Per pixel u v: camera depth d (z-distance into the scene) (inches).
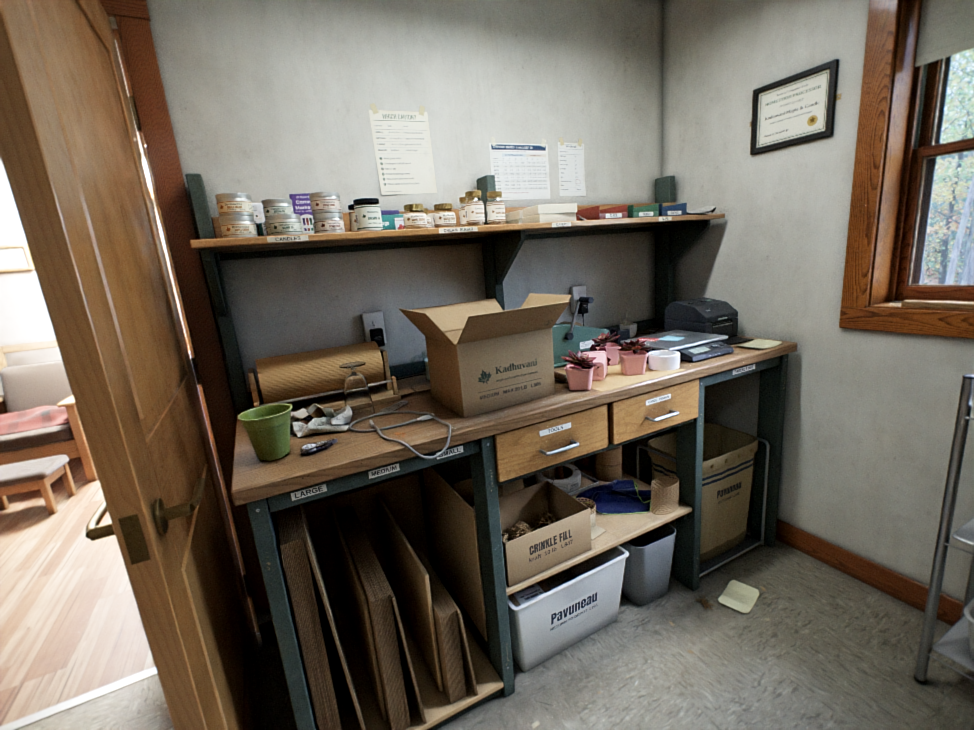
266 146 57.15
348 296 64.71
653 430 58.92
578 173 78.91
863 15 57.15
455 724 52.59
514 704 54.35
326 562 67.67
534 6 70.27
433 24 63.89
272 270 59.75
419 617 56.79
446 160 67.94
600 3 75.43
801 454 73.67
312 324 63.12
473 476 51.27
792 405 73.55
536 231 68.15
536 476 75.44
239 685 46.99
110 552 93.03
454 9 64.86
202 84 53.21
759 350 66.94
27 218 23.34
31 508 115.38
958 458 46.18
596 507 68.37
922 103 58.55
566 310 82.61
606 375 60.63
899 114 57.32
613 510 67.22
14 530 105.15
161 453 34.25
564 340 67.71
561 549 56.47
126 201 39.85
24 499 120.87
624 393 54.79
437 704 52.56
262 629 66.26
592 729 50.77
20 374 135.95
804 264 68.26
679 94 81.50
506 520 63.40
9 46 22.06
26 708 59.33
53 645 69.62
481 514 51.17
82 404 25.60
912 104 57.94
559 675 57.58
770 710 51.17
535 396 53.05
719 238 79.61
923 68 57.68
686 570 69.81
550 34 72.25
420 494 72.98
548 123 74.69
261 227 54.46
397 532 59.64
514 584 53.76
